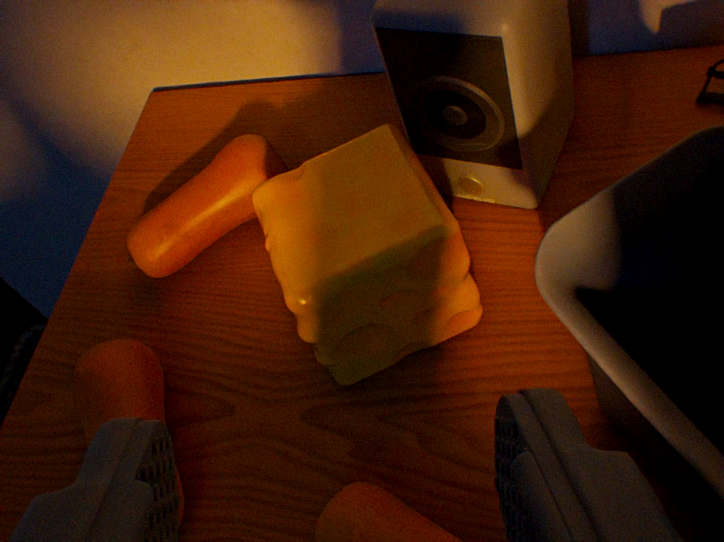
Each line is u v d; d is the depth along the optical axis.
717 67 0.563
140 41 0.707
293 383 0.513
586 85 0.588
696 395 0.433
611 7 0.586
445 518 0.437
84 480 0.120
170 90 0.753
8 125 0.848
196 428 0.514
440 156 0.523
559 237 0.355
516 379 0.472
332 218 0.449
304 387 0.509
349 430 0.483
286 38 0.671
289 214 0.460
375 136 0.478
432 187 0.446
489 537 0.425
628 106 0.566
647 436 0.389
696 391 0.434
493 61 0.433
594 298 0.385
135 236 0.566
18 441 0.549
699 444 0.290
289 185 0.474
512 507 0.137
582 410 0.450
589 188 0.535
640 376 0.314
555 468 0.116
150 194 0.654
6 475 0.535
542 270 0.346
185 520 0.480
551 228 0.355
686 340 0.451
